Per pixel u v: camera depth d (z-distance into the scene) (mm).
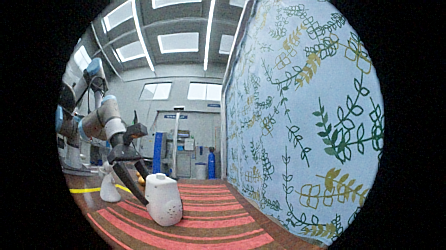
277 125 210
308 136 117
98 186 111
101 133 165
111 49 2394
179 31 3292
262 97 274
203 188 434
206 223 153
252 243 78
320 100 98
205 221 161
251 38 303
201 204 257
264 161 237
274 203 170
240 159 419
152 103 4189
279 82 186
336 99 67
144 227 82
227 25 3203
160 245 52
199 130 4175
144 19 1922
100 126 139
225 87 800
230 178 570
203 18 2634
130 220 79
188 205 239
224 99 846
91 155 1270
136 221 87
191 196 318
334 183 55
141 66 4789
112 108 164
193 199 292
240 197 322
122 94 4016
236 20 2883
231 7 2231
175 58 4964
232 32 3560
